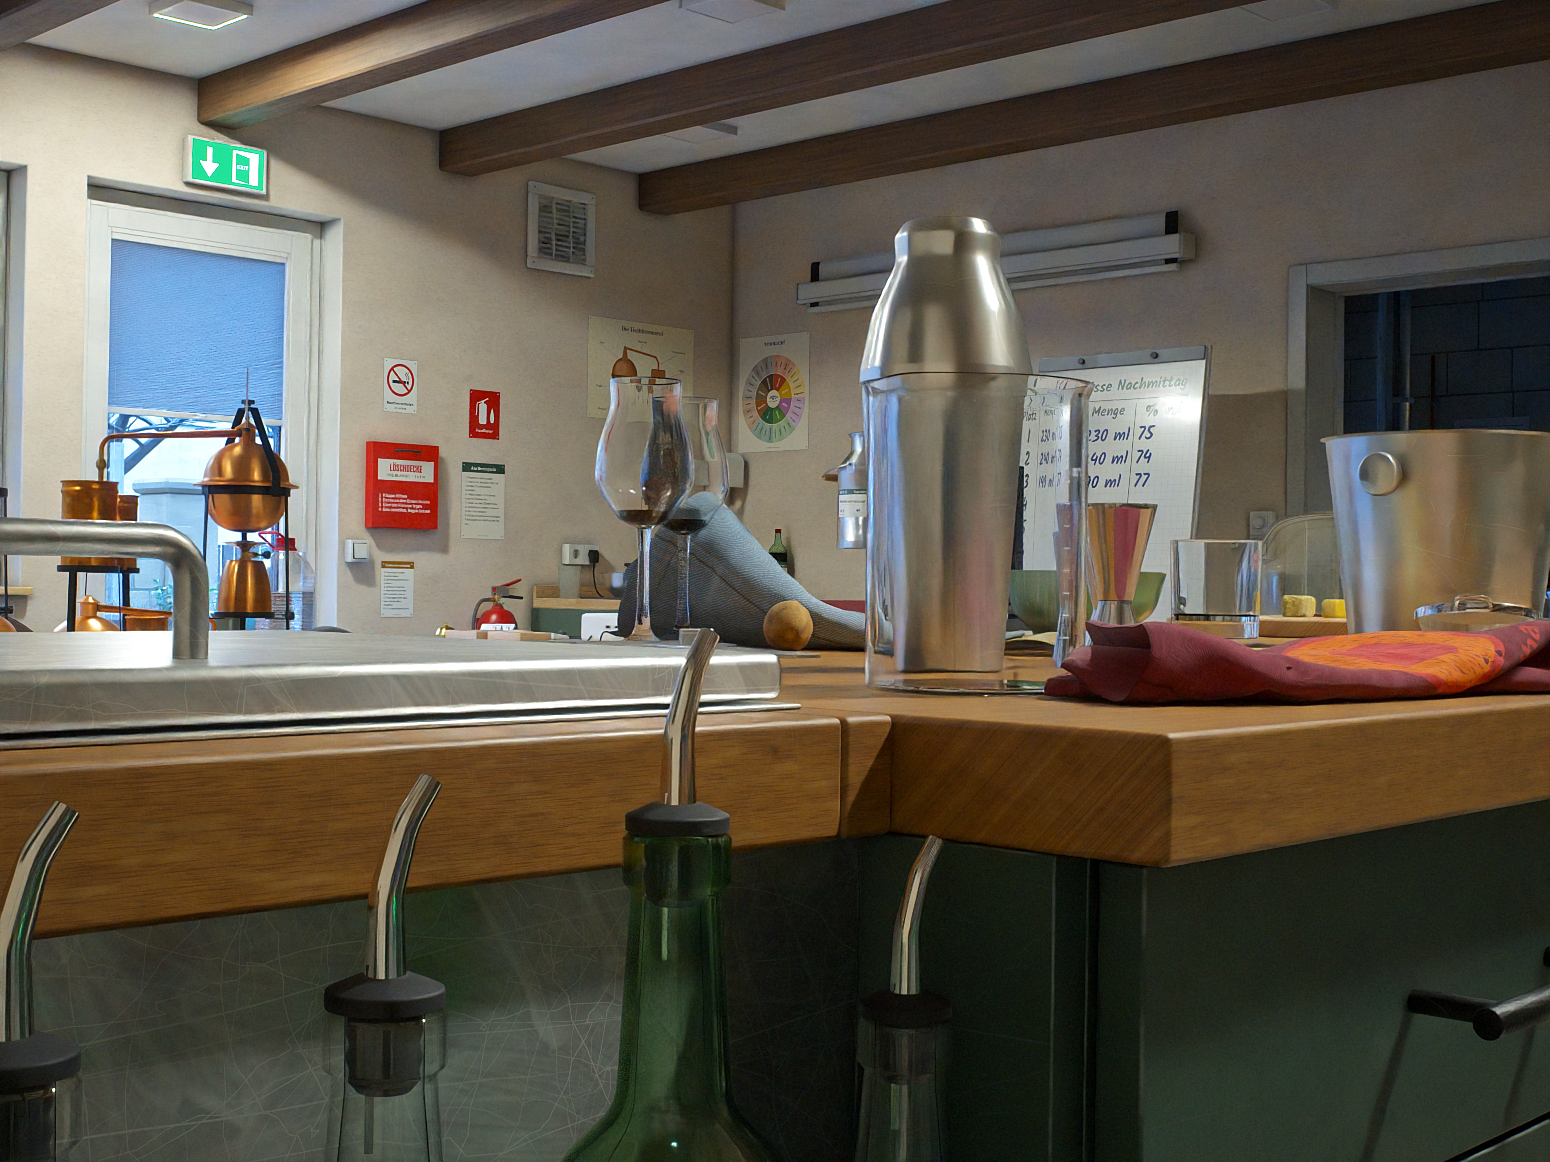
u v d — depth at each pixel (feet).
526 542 25.511
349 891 1.599
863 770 2.062
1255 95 20.229
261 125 22.612
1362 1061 2.292
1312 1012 2.203
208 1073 1.561
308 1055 1.628
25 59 20.538
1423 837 2.403
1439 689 2.512
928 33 18.906
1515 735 2.443
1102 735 1.914
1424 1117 2.413
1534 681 2.660
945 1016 1.895
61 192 20.848
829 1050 2.100
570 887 1.835
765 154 25.195
